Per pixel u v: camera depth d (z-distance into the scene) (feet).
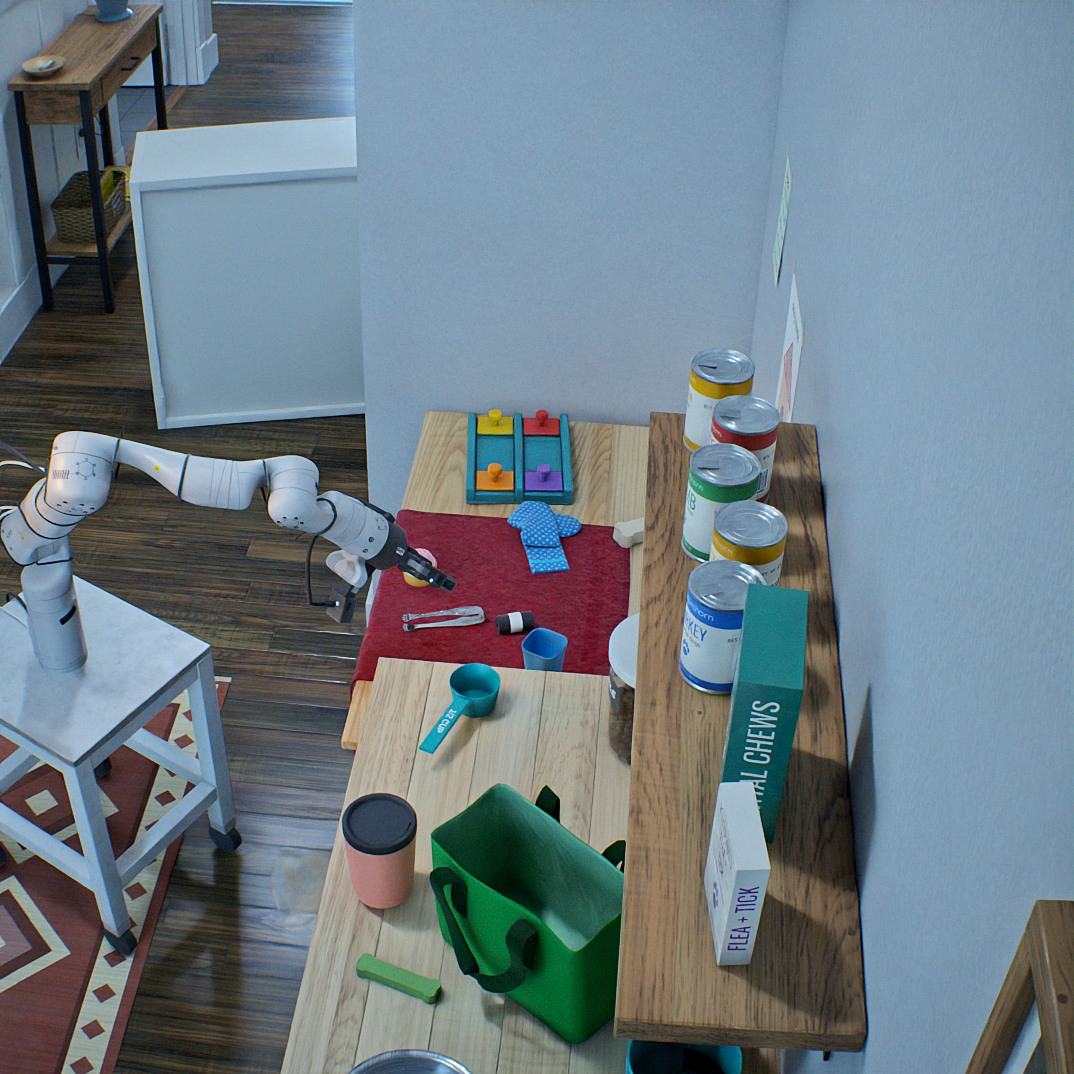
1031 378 2.900
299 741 10.981
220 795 9.735
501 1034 5.677
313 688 11.419
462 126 9.148
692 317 9.817
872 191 5.077
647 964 4.128
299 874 10.011
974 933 2.975
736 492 5.311
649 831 4.513
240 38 22.573
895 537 4.286
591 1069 5.556
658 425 6.212
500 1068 5.550
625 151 9.153
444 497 9.558
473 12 8.688
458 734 6.935
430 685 7.182
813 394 6.425
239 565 12.533
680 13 8.575
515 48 8.806
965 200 3.581
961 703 3.307
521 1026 5.704
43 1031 8.894
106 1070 8.707
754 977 4.096
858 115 5.485
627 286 9.725
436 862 5.676
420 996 5.780
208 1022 9.046
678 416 6.269
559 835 5.708
